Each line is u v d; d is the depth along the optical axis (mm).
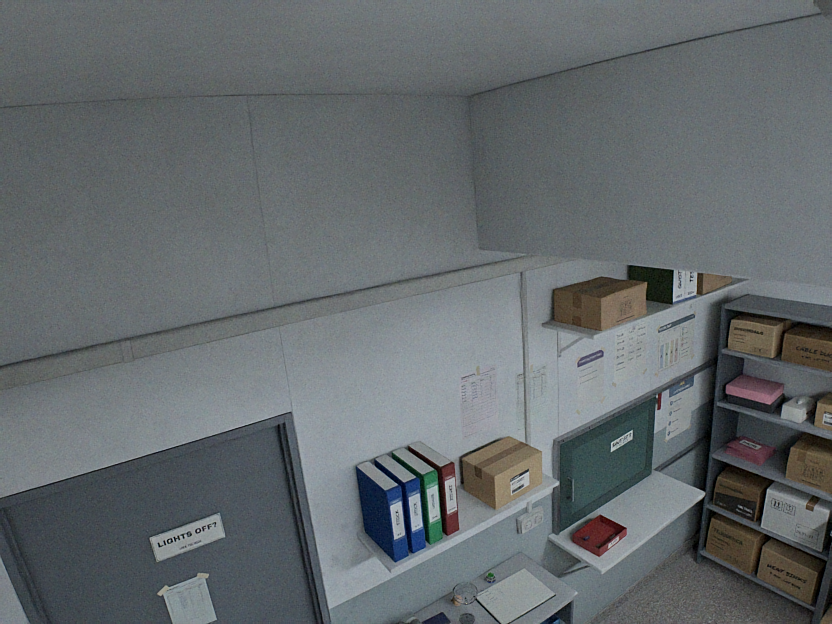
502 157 1884
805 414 2856
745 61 1130
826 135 1026
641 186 1442
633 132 1424
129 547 1596
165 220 1460
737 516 3258
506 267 2167
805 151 1070
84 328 1386
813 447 2859
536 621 2151
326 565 1964
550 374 2490
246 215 1588
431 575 2283
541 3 911
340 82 1499
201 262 1537
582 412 2682
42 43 799
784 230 1146
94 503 1518
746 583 3308
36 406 1344
